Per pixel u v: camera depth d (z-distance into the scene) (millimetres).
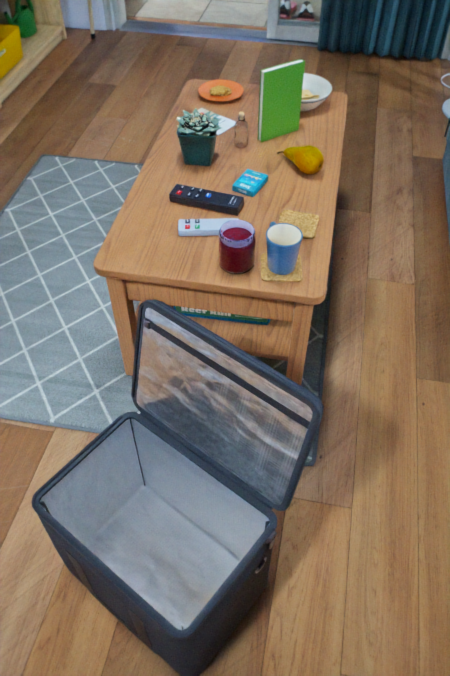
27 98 2828
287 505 1065
